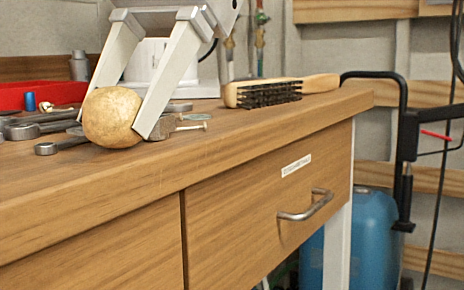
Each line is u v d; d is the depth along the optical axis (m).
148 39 0.712
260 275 0.538
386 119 1.729
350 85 1.686
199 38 0.368
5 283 0.260
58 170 0.298
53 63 0.860
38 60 0.832
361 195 1.458
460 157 1.617
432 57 1.604
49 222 0.261
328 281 0.880
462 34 1.541
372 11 1.596
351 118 0.776
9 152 0.355
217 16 0.370
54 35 0.879
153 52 0.715
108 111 0.330
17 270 0.266
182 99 0.702
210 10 0.362
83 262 0.308
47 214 0.259
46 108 0.559
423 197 1.710
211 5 0.361
